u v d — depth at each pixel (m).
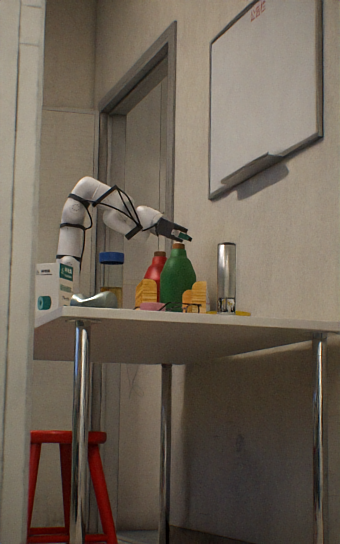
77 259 3.836
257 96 3.655
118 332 2.995
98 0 5.866
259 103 3.635
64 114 5.531
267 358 3.467
